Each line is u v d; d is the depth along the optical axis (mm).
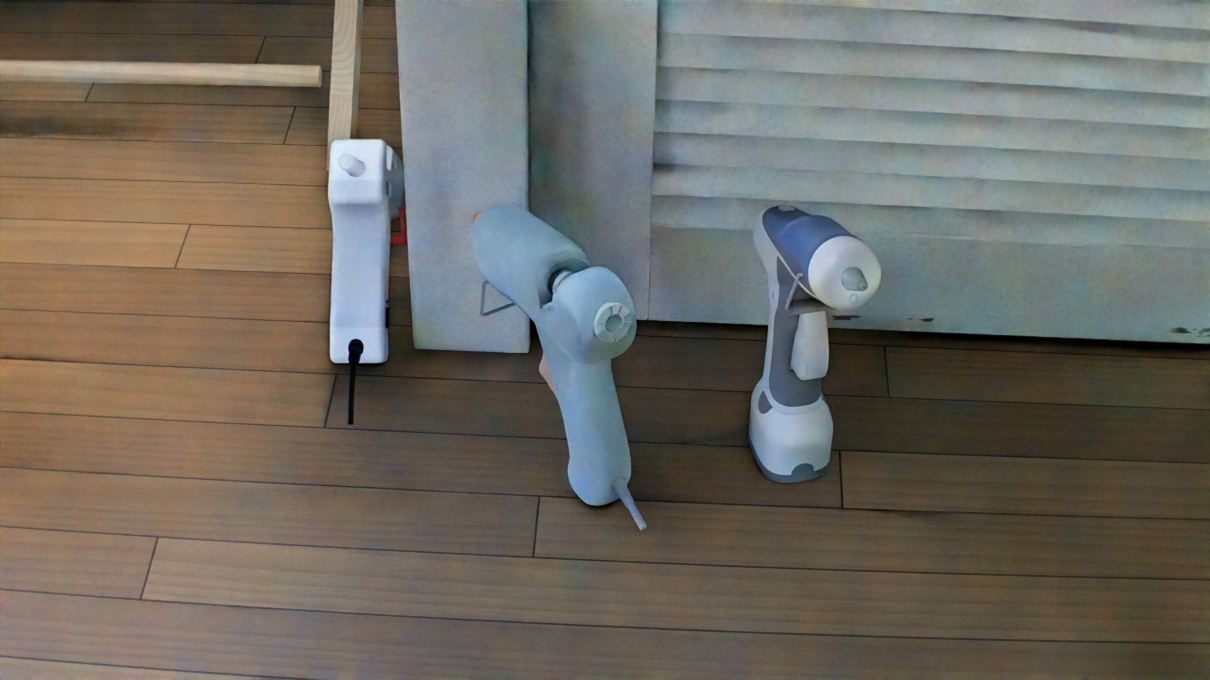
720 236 1440
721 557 1323
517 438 1407
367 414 1423
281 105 1723
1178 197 1413
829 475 1385
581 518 1348
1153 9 1315
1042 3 1317
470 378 1455
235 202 1614
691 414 1430
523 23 1304
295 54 1787
